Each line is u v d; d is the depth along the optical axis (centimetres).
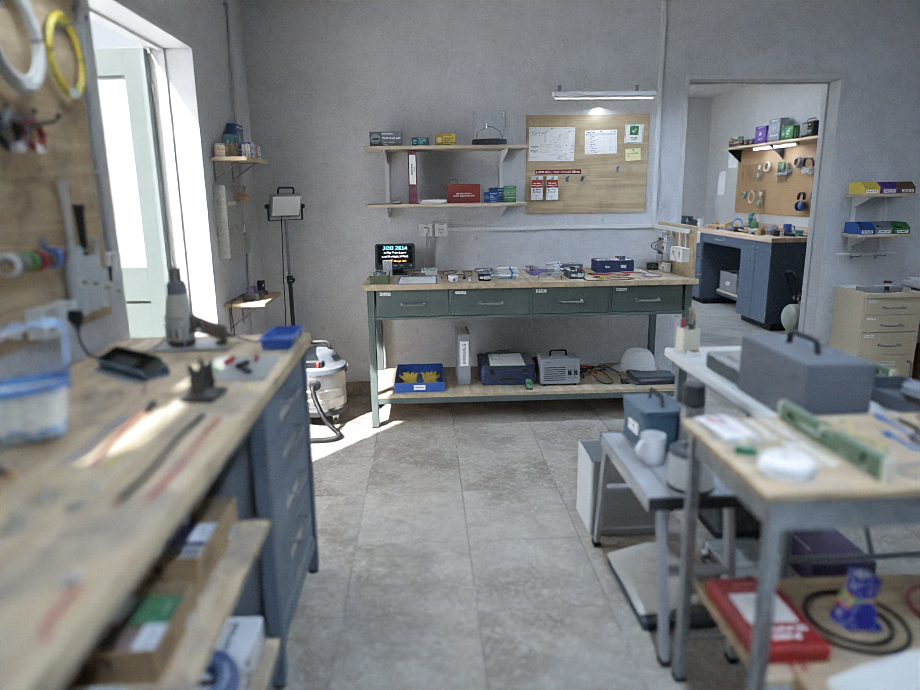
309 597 229.6
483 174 428.6
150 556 94.6
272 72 409.0
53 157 190.0
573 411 417.5
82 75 202.6
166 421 142.0
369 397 451.4
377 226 432.7
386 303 377.5
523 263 442.7
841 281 455.9
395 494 306.6
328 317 444.4
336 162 422.6
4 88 168.4
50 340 189.5
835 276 454.9
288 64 408.4
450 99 417.5
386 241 435.1
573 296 381.8
